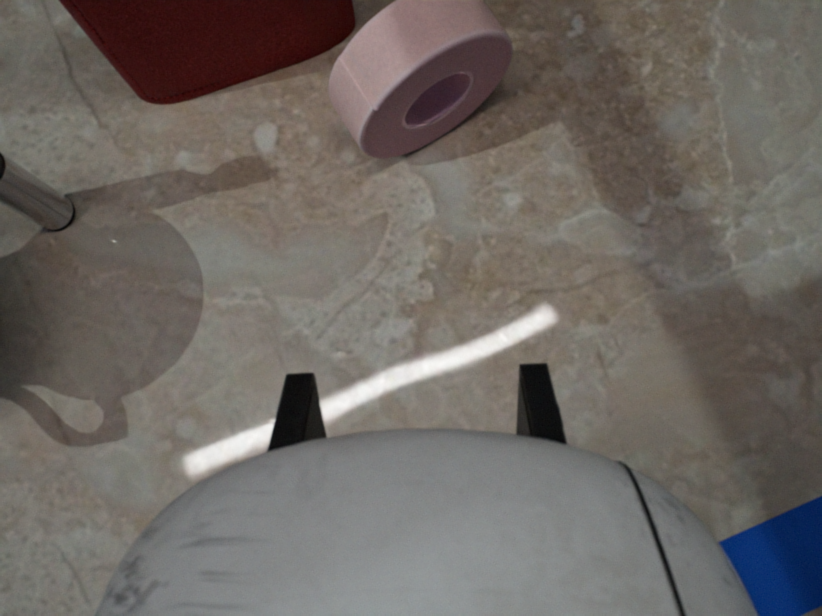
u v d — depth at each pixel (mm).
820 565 257
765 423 267
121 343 274
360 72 231
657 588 58
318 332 274
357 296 277
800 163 286
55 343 274
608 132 289
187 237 282
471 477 64
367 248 280
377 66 227
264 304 277
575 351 272
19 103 293
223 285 278
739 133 288
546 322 274
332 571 56
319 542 59
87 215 284
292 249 281
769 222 281
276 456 72
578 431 267
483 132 289
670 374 270
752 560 257
